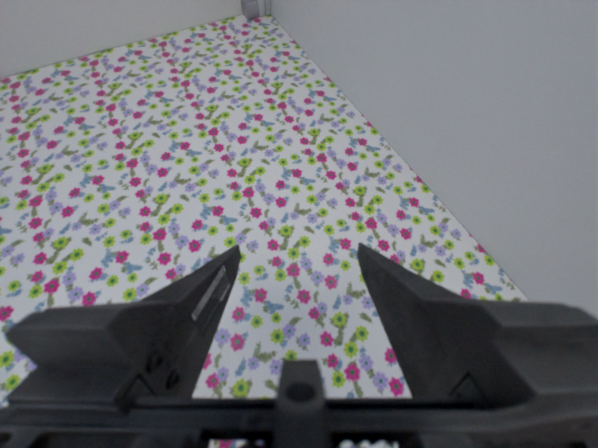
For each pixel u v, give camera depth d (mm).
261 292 248
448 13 198
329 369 223
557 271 220
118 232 265
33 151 301
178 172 301
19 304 229
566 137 171
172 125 331
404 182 316
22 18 311
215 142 324
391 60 270
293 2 376
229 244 267
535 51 163
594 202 174
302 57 410
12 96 336
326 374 222
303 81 385
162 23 398
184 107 346
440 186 295
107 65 373
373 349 232
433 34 217
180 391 74
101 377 52
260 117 347
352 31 299
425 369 71
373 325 241
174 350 70
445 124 250
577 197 181
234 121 341
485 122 214
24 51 338
